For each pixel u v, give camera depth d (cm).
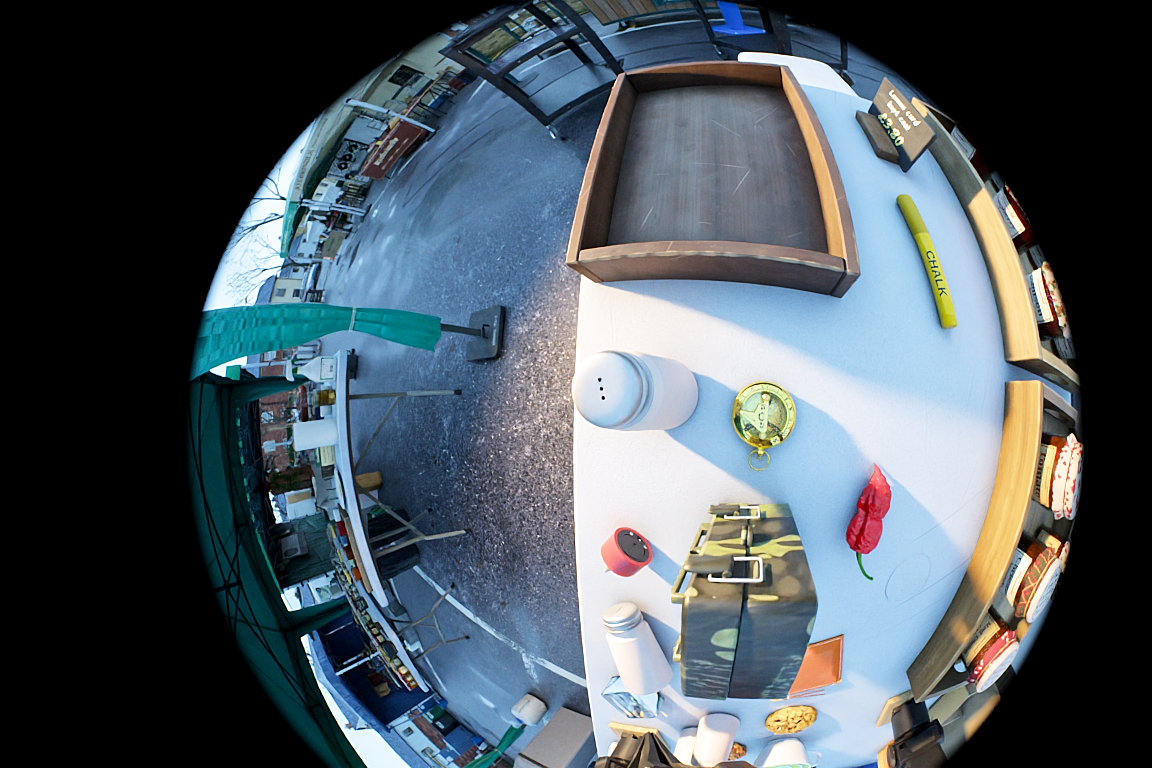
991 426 11.2
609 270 21.2
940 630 12.8
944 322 12.2
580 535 28.6
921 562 15.7
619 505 26.5
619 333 24.5
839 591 19.4
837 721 18.6
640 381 13.2
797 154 14.6
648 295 23.1
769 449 21.1
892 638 16.6
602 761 23.9
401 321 80.5
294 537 223.3
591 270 21.4
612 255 18.6
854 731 17.0
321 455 74.5
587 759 115.0
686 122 17.6
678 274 20.7
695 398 21.4
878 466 17.5
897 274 14.3
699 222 19.8
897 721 11.2
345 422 75.9
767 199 17.1
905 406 16.0
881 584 17.6
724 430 22.2
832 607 19.6
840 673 18.8
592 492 27.4
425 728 361.0
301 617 118.6
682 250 16.8
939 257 11.4
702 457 23.1
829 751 18.4
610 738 34.5
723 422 22.2
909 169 9.1
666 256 17.6
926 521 15.5
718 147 17.4
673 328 22.7
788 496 20.8
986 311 9.5
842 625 19.2
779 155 15.4
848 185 13.9
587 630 30.5
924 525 15.6
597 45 34.9
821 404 19.1
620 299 24.1
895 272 14.4
